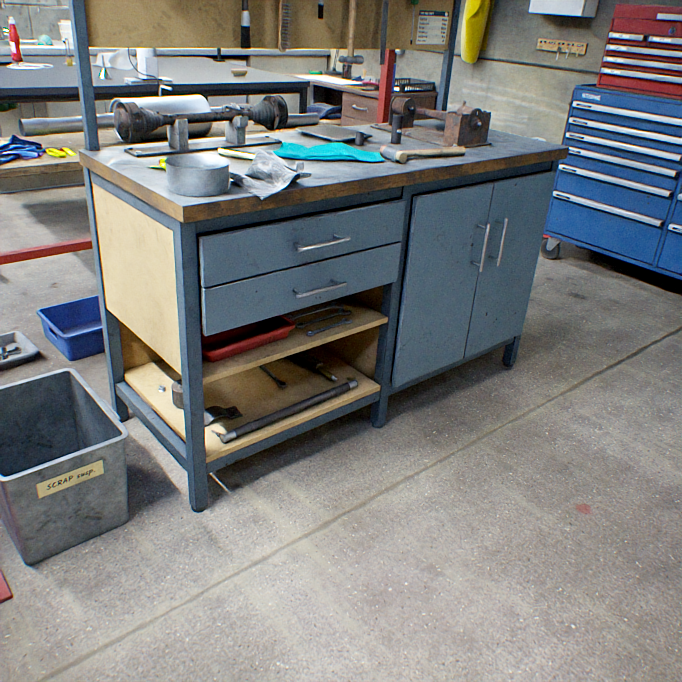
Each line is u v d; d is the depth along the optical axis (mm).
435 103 4803
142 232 1617
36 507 1561
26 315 2827
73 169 2157
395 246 1890
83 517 1668
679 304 3388
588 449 2212
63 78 3166
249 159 1780
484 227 2090
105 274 1908
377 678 1419
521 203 2223
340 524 1826
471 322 2319
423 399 2427
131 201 1612
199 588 1602
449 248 2062
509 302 2435
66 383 1911
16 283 3112
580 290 3475
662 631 1574
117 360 2076
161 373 2140
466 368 2653
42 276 3203
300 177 1653
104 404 1754
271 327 1918
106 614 1520
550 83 4067
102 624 1496
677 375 2711
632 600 1652
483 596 1634
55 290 3070
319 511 1867
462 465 2093
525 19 4084
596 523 1893
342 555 1725
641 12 3205
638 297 3438
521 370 2667
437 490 1979
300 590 1616
